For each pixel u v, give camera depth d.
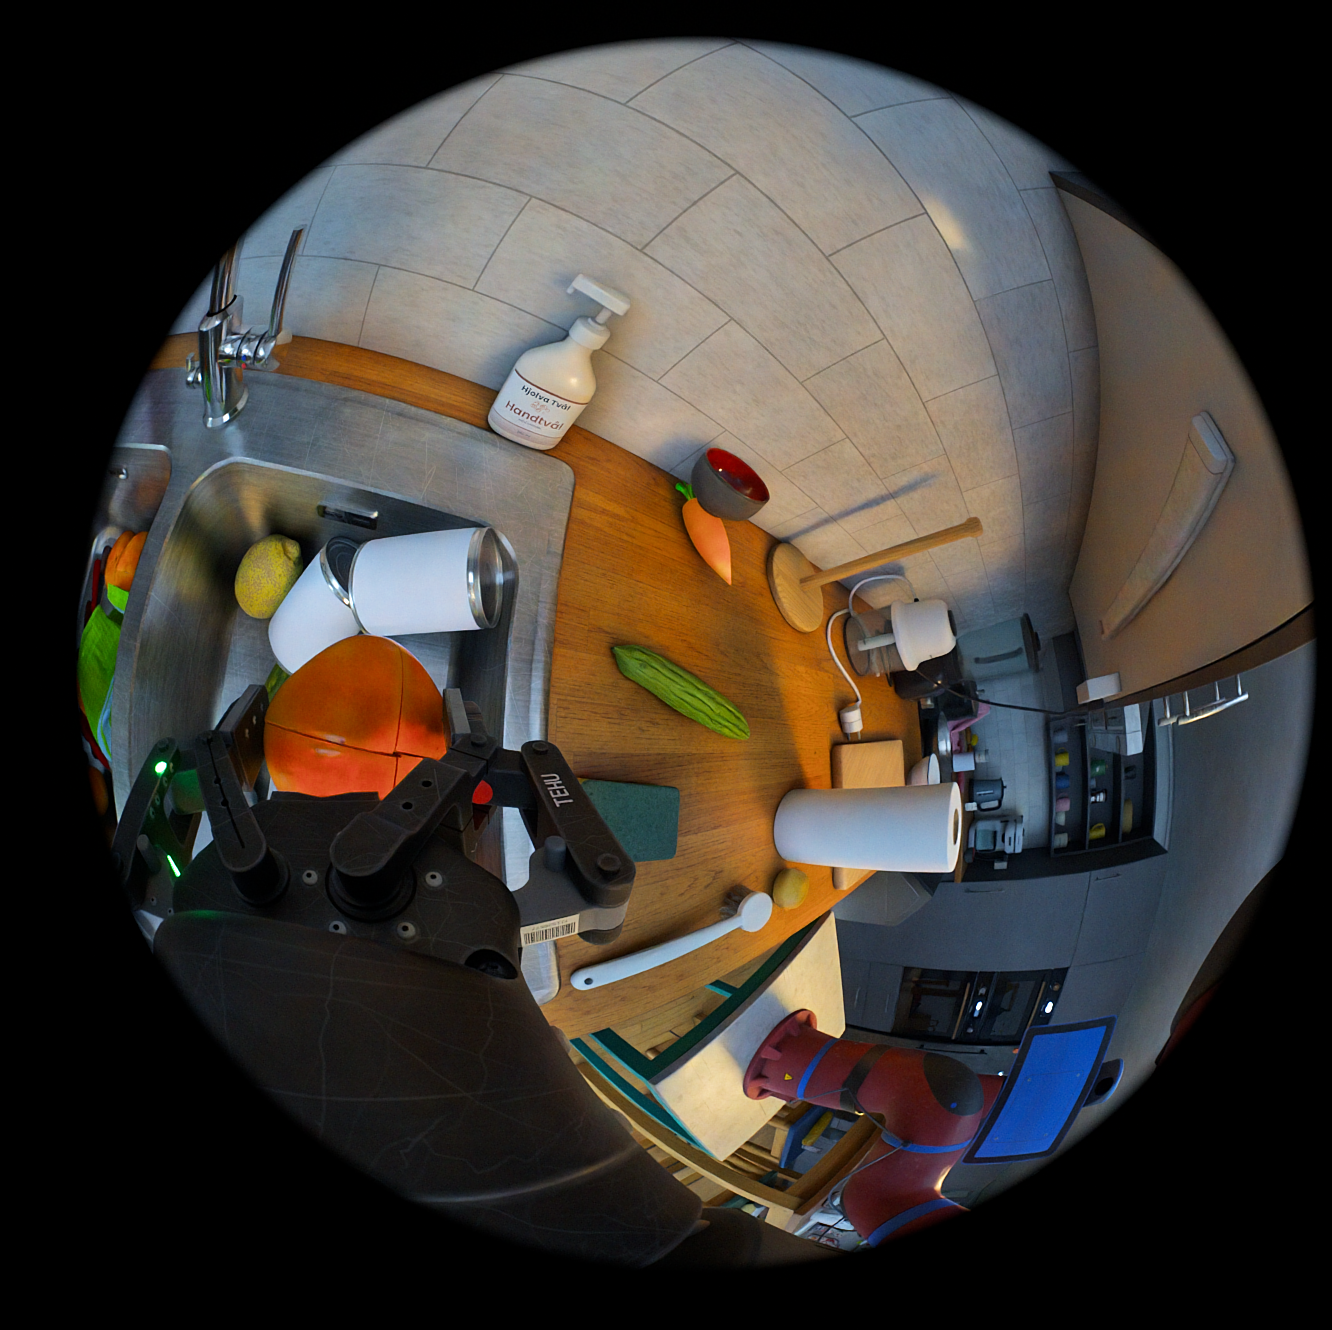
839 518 0.535
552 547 0.310
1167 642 0.210
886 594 0.808
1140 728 0.506
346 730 0.087
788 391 0.317
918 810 0.331
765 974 0.452
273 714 0.069
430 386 0.238
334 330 0.141
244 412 0.097
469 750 0.094
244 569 0.159
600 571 0.347
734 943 0.361
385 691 0.104
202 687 0.132
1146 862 0.697
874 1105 0.213
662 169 0.099
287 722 0.071
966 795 1.710
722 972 0.339
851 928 1.866
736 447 0.401
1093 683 0.451
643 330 0.248
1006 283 0.131
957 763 1.372
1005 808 1.811
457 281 0.158
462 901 0.051
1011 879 1.299
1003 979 1.072
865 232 0.137
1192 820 0.563
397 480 0.216
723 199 0.126
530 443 0.299
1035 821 1.629
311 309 0.101
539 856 0.076
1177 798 0.792
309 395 0.147
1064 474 0.338
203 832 0.077
